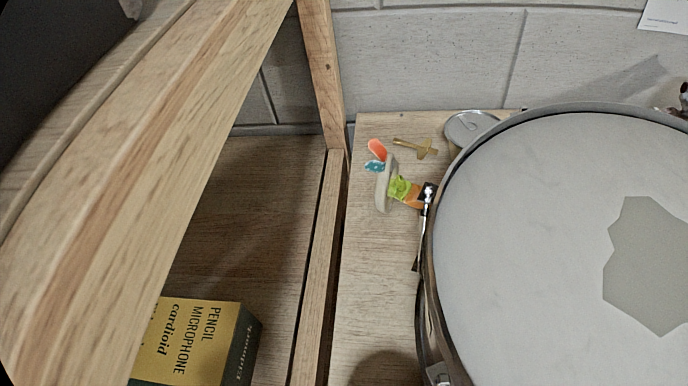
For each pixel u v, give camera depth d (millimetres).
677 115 460
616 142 299
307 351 400
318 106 552
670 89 509
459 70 529
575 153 295
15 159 112
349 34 496
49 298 79
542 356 193
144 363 325
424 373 315
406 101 582
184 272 482
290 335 413
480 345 202
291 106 607
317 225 516
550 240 243
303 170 592
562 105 325
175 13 185
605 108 325
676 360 177
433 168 502
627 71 497
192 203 150
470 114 487
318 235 505
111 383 97
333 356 347
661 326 193
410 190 456
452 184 285
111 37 157
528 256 237
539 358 193
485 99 567
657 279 213
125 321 107
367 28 487
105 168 104
